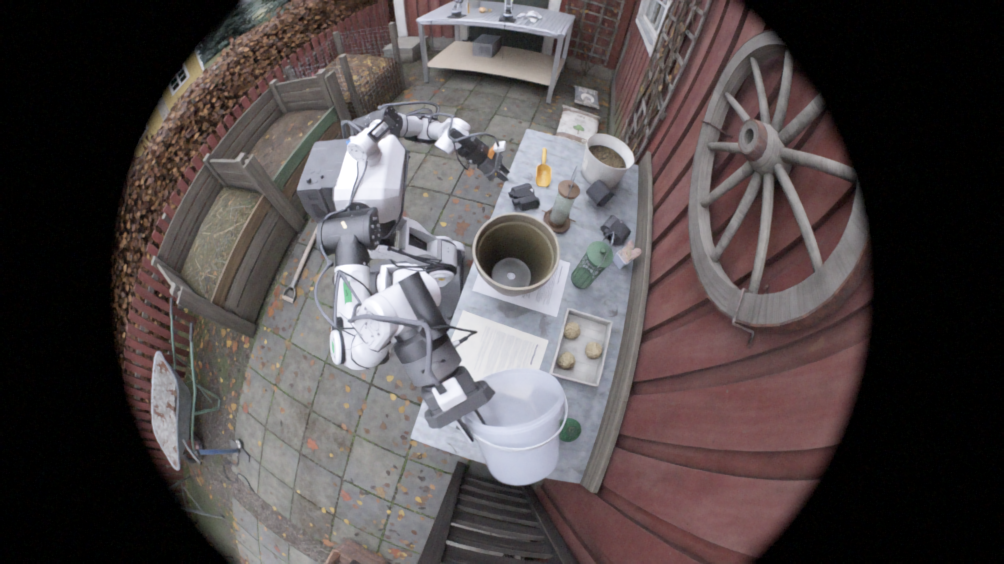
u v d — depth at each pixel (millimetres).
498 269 1055
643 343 856
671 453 505
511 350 972
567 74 2910
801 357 234
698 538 255
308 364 1709
